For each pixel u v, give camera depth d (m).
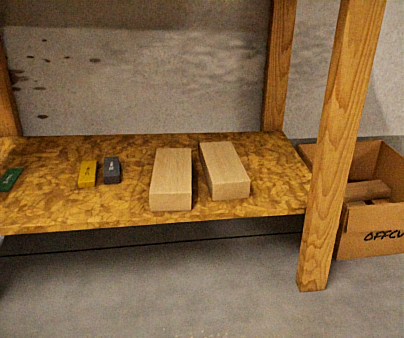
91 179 0.892
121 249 1.038
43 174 0.928
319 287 0.944
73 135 1.120
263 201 0.880
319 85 1.258
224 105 1.228
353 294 0.948
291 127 1.311
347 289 0.961
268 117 1.211
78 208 0.819
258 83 1.215
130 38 1.085
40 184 0.890
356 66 0.689
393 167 1.279
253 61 1.179
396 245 1.070
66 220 0.783
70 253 1.016
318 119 1.316
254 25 1.130
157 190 0.811
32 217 0.785
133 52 1.104
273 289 0.945
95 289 0.916
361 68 0.692
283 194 0.910
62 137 1.104
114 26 1.064
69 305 0.873
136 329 0.829
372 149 1.344
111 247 1.043
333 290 0.955
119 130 1.204
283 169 1.016
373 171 1.391
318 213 0.834
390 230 1.037
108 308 0.872
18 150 1.024
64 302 0.879
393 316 0.899
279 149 1.120
